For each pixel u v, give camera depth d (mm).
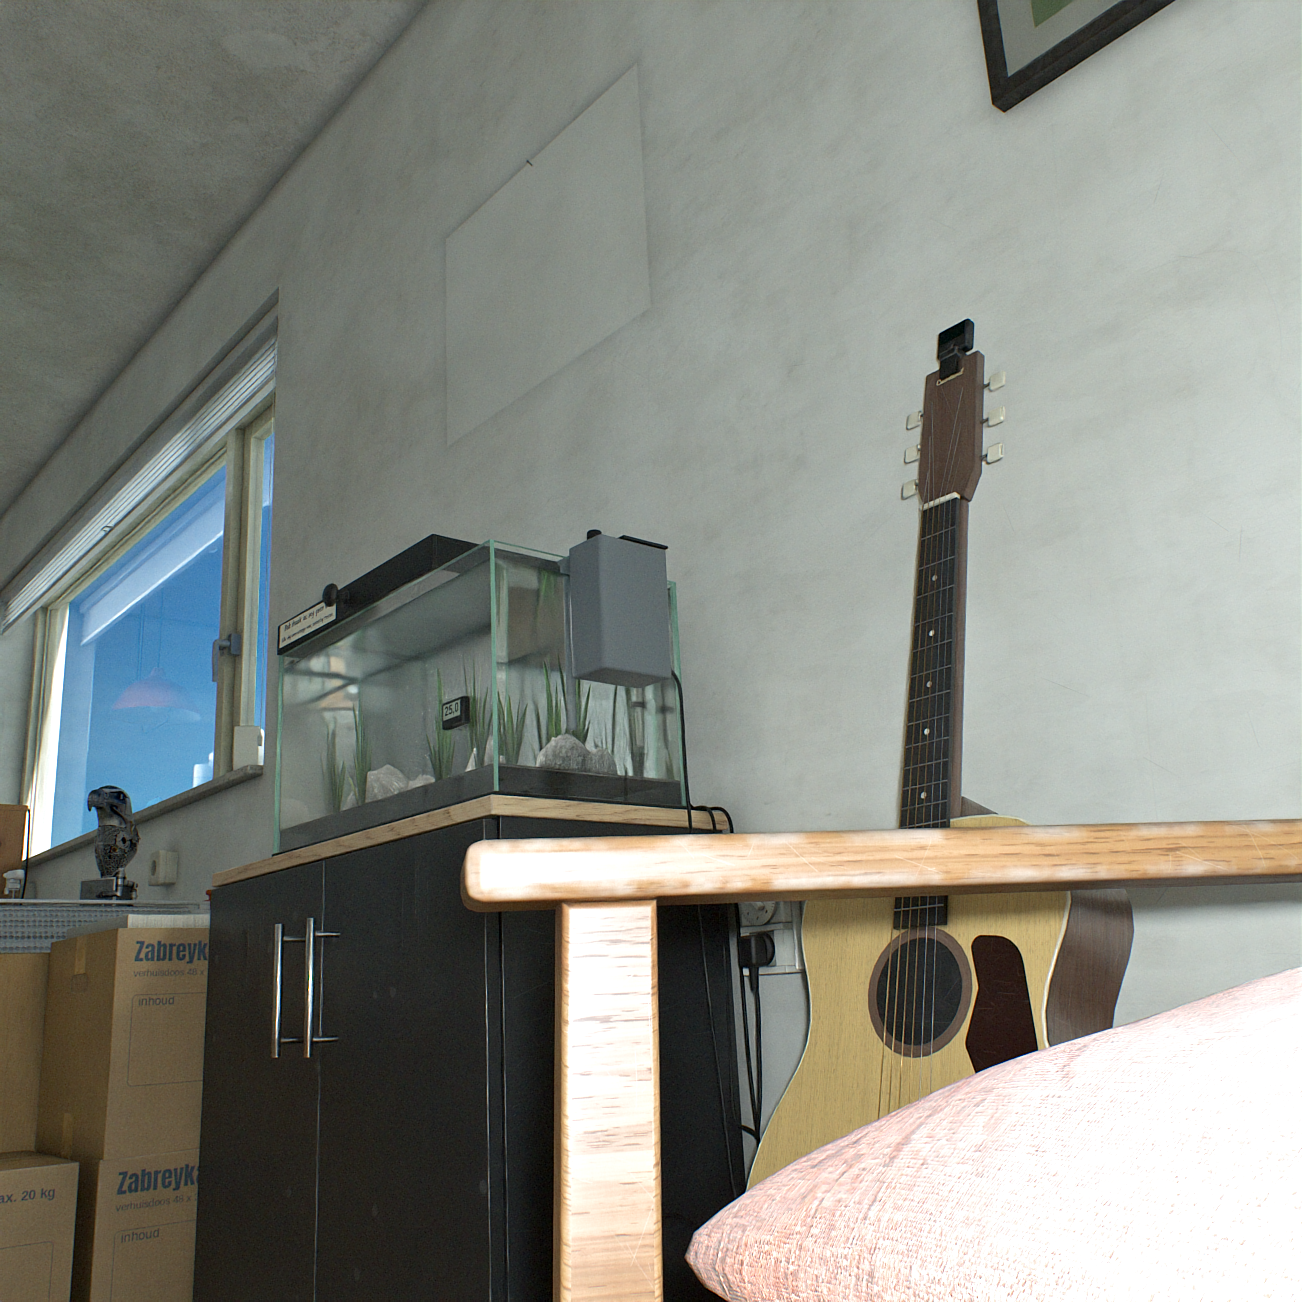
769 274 1720
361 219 2812
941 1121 311
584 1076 492
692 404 1810
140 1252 1821
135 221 3386
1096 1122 257
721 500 1732
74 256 3525
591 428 2000
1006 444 1377
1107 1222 228
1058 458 1324
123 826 2961
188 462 3668
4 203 3288
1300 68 1179
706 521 1751
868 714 1476
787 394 1659
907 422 1382
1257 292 1181
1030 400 1361
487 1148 1284
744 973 1463
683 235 1882
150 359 3921
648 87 2007
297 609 2791
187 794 3062
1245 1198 205
